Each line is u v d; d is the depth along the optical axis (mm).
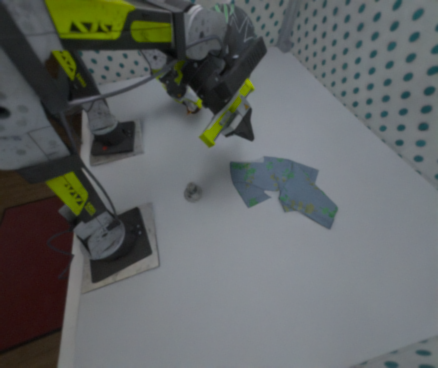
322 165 572
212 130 328
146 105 755
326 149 602
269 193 533
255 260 448
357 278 424
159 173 586
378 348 370
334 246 457
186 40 243
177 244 474
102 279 425
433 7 444
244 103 360
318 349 370
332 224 483
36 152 188
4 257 1194
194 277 436
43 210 1336
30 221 1300
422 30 467
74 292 439
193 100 585
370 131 629
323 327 385
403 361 339
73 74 424
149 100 770
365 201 510
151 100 769
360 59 607
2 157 172
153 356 376
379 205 503
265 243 466
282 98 736
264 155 602
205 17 241
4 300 1081
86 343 392
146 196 548
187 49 252
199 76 309
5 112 159
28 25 137
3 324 1029
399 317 391
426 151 516
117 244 388
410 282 419
